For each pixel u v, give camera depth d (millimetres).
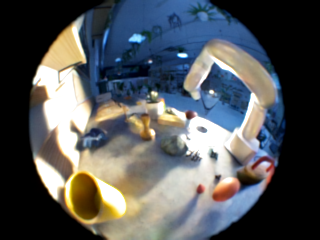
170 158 204
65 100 164
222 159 159
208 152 201
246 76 53
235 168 107
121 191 108
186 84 325
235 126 1635
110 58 5847
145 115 241
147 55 7482
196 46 3908
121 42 3297
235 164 119
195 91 368
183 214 55
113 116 489
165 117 379
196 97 395
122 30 1848
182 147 204
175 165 181
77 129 239
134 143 264
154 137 293
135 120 338
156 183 137
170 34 2839
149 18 1193
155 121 406
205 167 156
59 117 111
